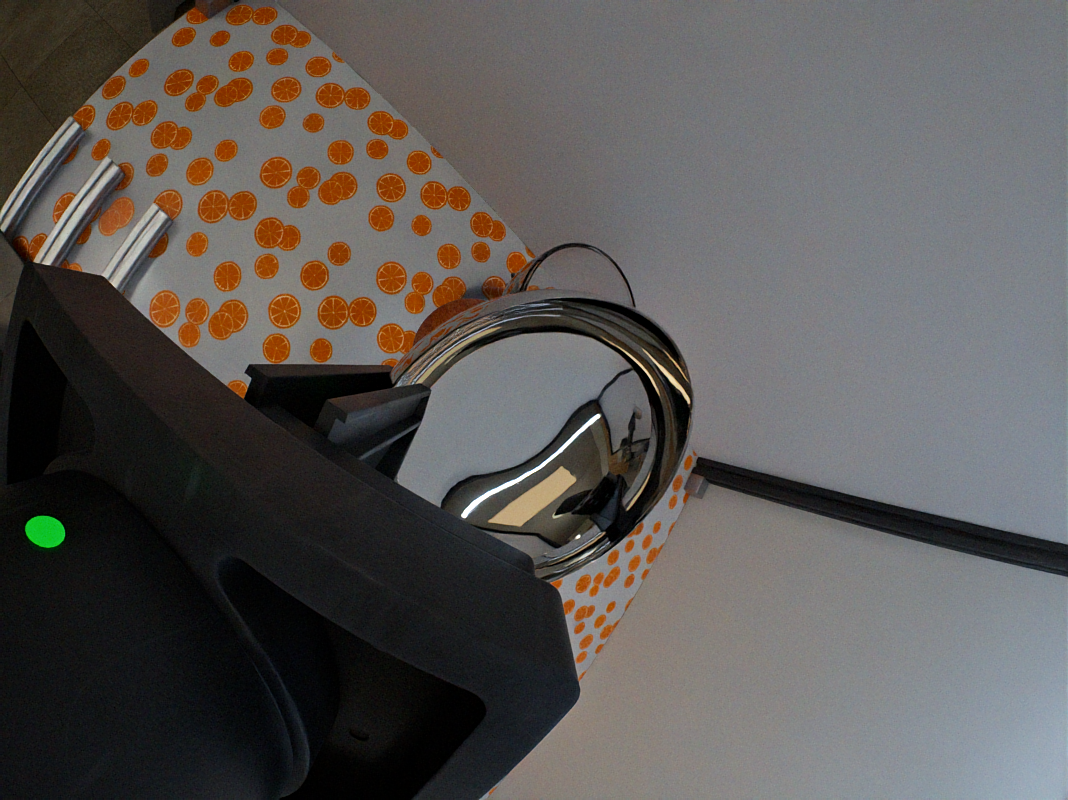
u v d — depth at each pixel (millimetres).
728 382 424
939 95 90
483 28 205
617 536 185
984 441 214
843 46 108
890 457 331
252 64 233
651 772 402
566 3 166
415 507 61
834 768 261
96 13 341
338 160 302
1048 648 134
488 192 374
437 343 106
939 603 295
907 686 265
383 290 345
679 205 266
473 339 147
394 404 94
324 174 297
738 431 504
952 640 254
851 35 100
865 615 362
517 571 50
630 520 185
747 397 425
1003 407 178
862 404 306
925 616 300
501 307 108
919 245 161
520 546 190
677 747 409
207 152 233
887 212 163
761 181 208
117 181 185
